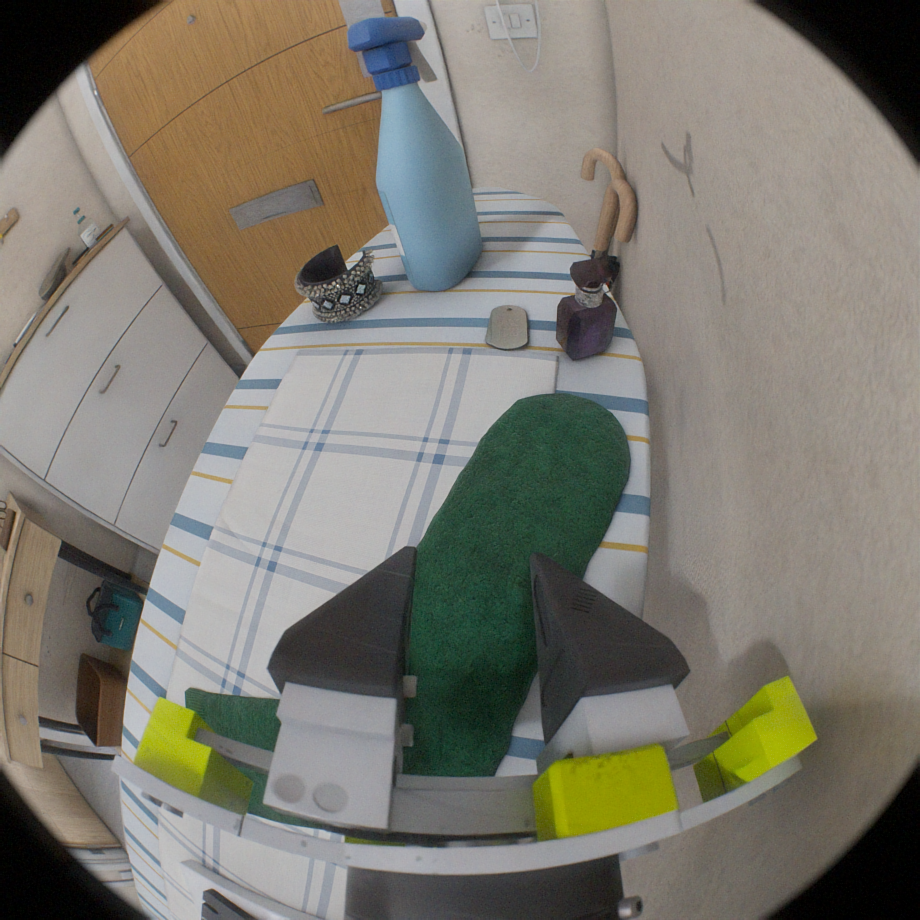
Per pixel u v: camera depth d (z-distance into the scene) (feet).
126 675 2.765
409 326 1.030
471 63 1.381
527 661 0.562
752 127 0.275
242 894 0.303
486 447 0.756
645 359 1.361
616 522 0.671
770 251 0.359
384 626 0.264
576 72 1.299
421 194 0.797
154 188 2.219
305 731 0.191
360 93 1.638
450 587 0.638
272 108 1.690
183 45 0.833
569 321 0.753
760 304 0.422
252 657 0.652
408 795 0.172
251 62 1.249
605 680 0.217
